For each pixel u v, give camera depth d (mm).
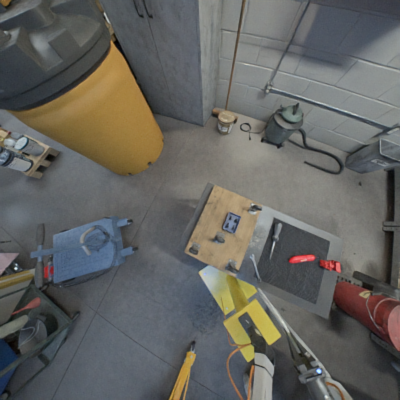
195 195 1377
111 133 871
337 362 882
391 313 598
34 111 563
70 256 1100
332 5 616
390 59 683
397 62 678
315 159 1409
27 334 918
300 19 706
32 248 1317
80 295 1153
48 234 1354
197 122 1578
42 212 1440
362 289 804
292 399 837
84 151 927
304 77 987
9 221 1437
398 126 923
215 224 615
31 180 1594
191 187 1405
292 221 627
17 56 385
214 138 1566
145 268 1199
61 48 446
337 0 593
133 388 917
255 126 1585
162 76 1130
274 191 1335
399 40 608
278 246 598
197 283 1137
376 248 1100
